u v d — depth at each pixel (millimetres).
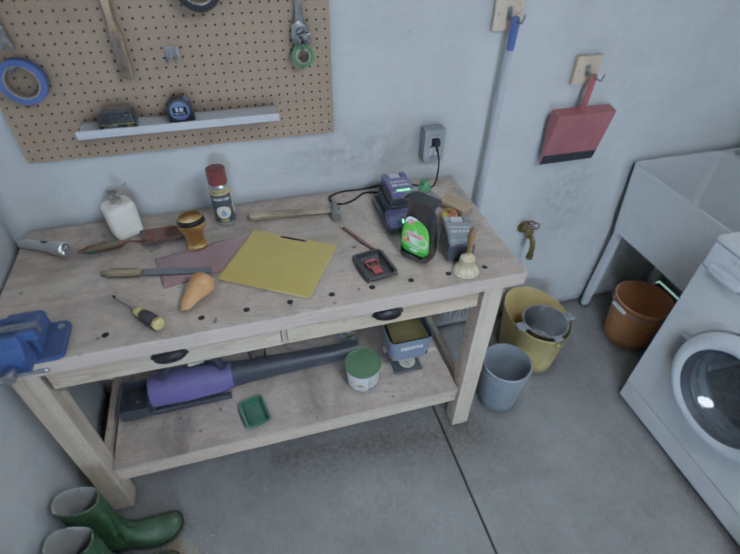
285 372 1860
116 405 1848
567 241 2330
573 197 2143
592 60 1694
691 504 1830
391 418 2084
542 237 2261
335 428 2043
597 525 1767
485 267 1461
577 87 1772
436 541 1716
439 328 2482
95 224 1589
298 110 1517
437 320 2458
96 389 2025
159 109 1401
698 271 1677
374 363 1849
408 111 1649
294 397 1866
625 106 1890
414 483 1872
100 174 1502
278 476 1882
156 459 1668
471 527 1754
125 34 1257
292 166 1665
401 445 1990
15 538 1292
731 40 1823
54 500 1435
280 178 1683
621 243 2457
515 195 2040
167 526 1687
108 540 1578
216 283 1386
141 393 1832
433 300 1415
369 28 1436
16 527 1305
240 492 1833
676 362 1778
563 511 1802
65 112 1339
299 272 1423
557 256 2385
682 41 1766
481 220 1648
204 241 1490
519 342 2195
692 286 1711
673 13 1681
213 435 1740
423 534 1732
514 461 1947
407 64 1540
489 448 1987
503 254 1510
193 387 1751
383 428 2047
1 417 1325
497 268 1459
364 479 1880
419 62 1547
